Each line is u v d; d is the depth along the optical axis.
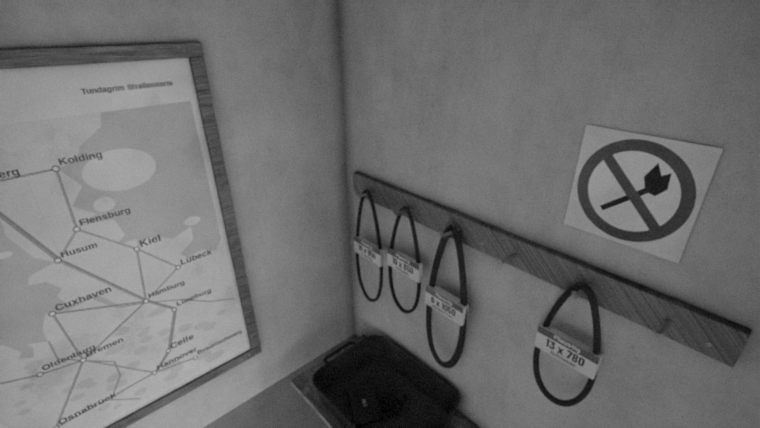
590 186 0.741
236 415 1.333
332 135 1.222
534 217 0.851
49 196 0.791
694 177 0.620
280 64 1.034
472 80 0.857
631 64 0.636
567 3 0.676
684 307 0.673
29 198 0.770
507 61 0.786
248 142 1.045
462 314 1.022
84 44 0.757
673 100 0.611
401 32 0.958
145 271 0.966
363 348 1.416
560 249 0.830
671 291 0.698
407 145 1.064
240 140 1.028
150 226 0.939
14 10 0.681
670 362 0.738
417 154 1.047
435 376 1.267
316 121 1.166
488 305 1.031
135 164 0.875
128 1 0.781
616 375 0.827
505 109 0.822
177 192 0.956
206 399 1.227
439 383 1.260
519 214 0.876
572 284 0.811
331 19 1.091
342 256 1.428
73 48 0.736
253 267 1.184
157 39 0.834
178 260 1.013
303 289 1.351
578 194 0.762
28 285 0.815
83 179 0.819
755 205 0.579
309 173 1.210
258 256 1.184
